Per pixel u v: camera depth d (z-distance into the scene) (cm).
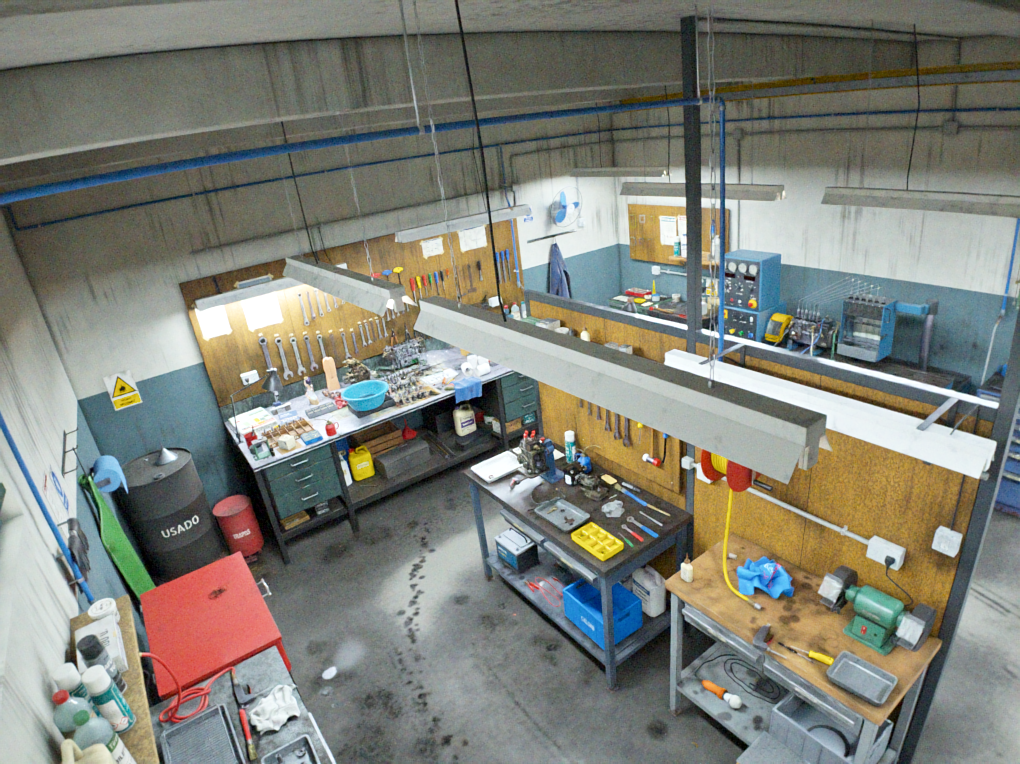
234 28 146.7
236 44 166.9
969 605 336.1
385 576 431.2
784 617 240.6
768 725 264.8
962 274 419.9
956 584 206.8
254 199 463.7
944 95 389.8
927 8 85.5
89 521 300.8
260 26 149.7
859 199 291.0
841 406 195.6
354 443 553.0
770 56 305.3
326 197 496.2
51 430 290.3
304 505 450.3
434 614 390.9
